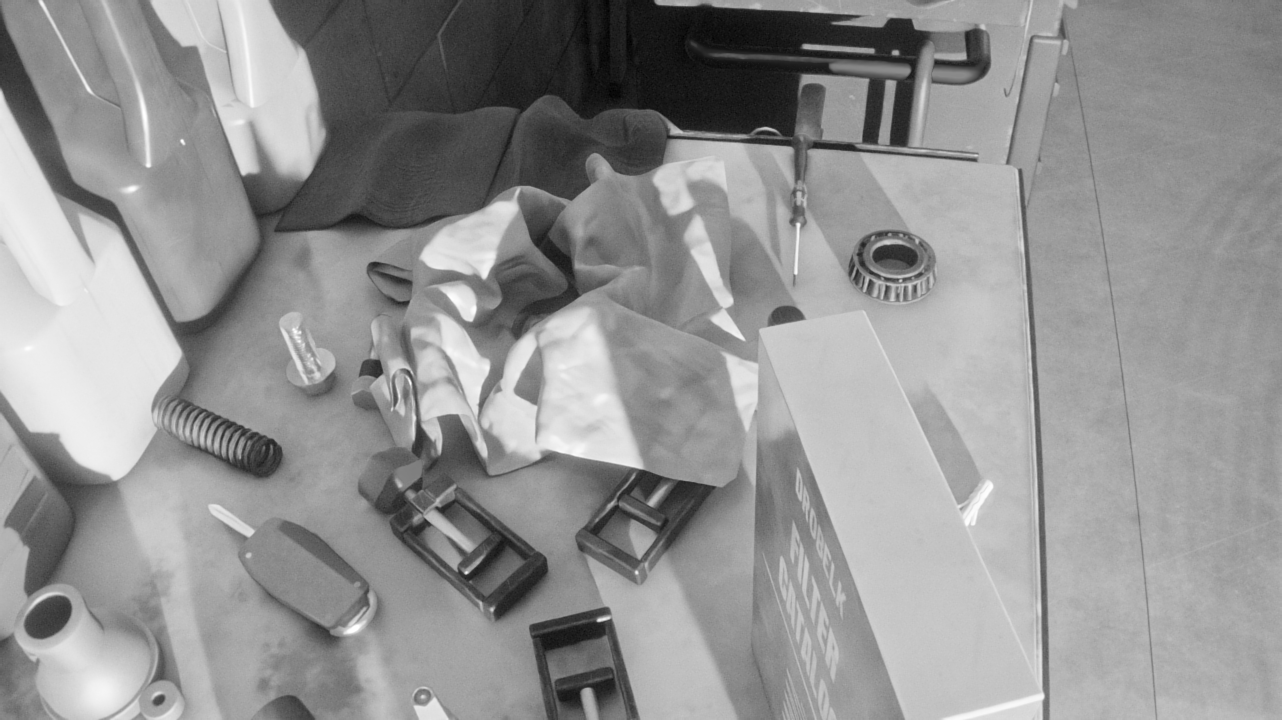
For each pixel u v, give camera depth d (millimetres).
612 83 2535
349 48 1356
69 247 553
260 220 793
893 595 293
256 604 569
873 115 1138
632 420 571
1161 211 2151
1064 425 1801
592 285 650
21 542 558
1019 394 626
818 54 1015
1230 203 2156
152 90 612
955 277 695
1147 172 2238
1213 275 2016
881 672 285
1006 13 907
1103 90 2453
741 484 599
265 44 728
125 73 595
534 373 585
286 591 552
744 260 720
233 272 728
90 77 631
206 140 675
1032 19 1011
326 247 764
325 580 555
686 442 580
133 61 592
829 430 333
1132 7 2708
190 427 630
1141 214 2148
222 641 555
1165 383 1845
